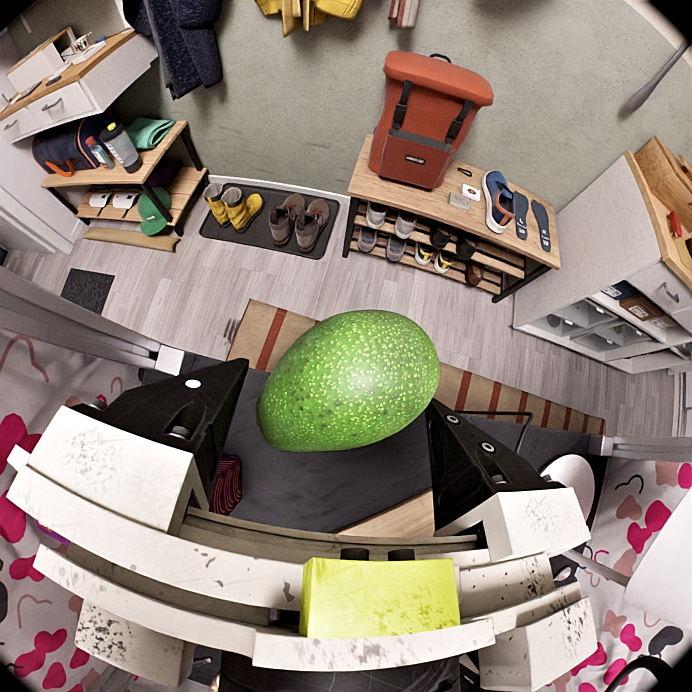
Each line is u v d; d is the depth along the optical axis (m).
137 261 1.205
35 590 0.114
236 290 1.205
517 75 0.474
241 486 0.349
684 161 0.296
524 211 0.851
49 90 0.327
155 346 0.332
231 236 1.249
